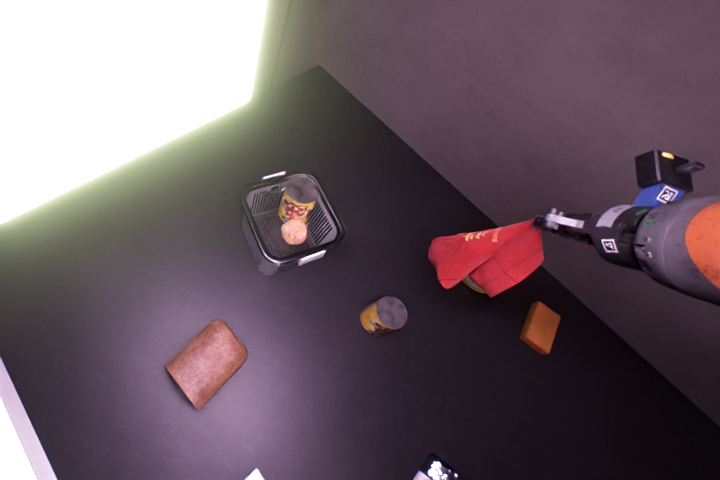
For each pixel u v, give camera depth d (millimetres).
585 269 1072
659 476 860
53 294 873
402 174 1201
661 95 762
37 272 892
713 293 317
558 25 834
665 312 966
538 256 587
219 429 785
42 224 953
